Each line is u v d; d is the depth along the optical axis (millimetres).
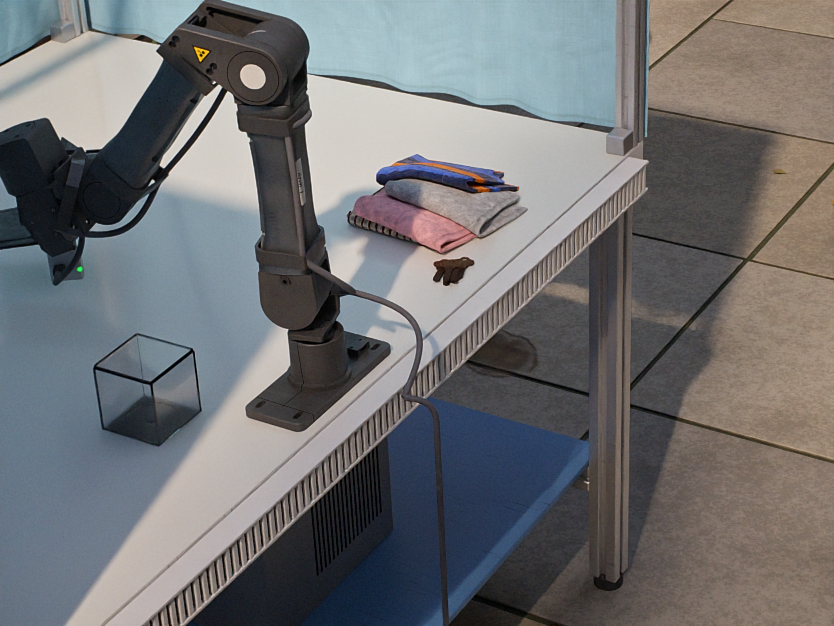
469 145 2575
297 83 1898
